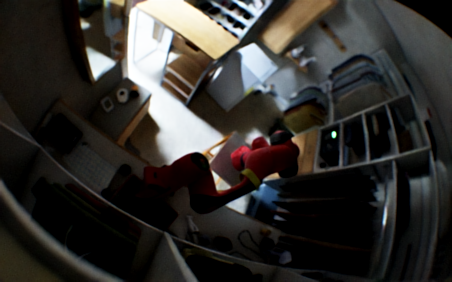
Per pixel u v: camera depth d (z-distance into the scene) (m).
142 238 0.385
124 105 1.335
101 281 0.080
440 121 0.606
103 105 1.157
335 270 0.702
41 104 0.566
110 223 0.280
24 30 0.178
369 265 0.771
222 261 0.447
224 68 1.835
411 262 0.434
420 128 0.790
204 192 0.492
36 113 0.548
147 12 1.103
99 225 0.245
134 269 0.343
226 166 1.266
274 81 2.756
